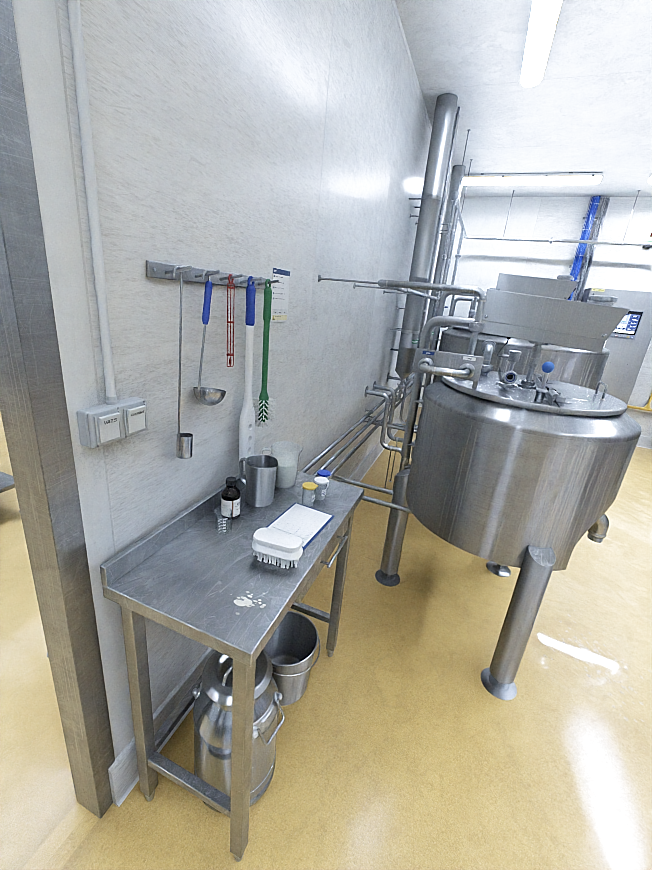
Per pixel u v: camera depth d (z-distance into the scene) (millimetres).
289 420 1931
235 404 1447
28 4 633
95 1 725
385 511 3159
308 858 1170
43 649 1734
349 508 1416
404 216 3264
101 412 868
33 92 664
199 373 1140
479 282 5749
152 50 851
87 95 723
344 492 1529
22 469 836
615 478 1522
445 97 2931
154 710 1365
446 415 1660
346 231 2122
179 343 1039
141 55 830
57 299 771
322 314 2046
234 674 893
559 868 1200
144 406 965
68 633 959
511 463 1491
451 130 3019
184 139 980
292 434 2001
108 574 944
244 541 1173
